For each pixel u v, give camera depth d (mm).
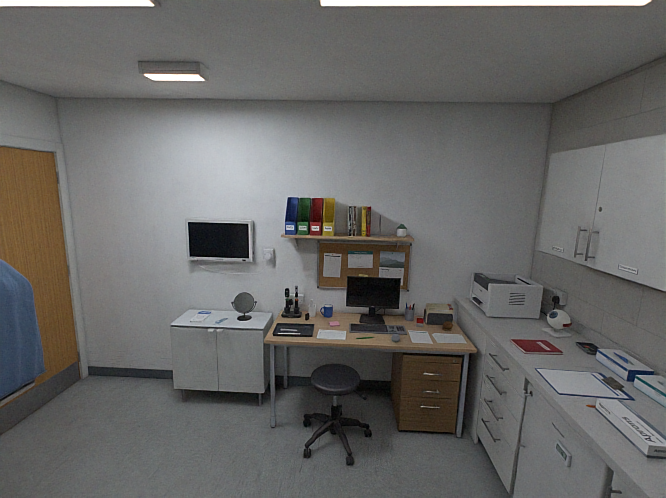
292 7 1285
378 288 2723
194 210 2843
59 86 2419
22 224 2488
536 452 1645
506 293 2372
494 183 2682
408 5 1224
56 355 2818
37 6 1295
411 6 1232
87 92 2562
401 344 2353
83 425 2505
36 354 1679
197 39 1586
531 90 2251
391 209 2759
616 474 1164
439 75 2001
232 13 1340
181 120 2718
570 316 2284
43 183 2649
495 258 2787
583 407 1421
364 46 1620
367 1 1204
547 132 2596
